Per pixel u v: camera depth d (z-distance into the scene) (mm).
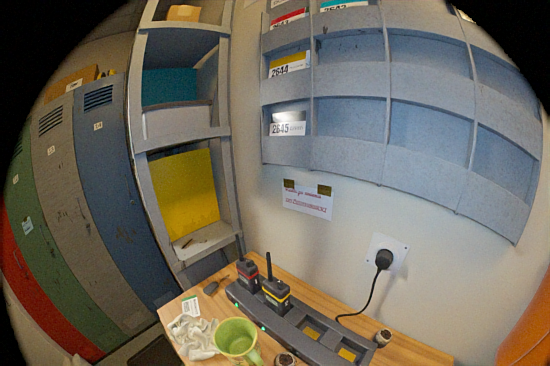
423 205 235
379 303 389
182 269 490
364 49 145
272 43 205
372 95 182
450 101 107
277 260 607
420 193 211
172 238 565
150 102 335
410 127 186
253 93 342
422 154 181
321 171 345
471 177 139
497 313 153
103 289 633
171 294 1104
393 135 213
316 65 208
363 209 321
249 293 422
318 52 192
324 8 104
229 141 465
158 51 189
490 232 152
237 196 565
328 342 310
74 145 273
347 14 93
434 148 176
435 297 273
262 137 366
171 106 295
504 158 86
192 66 383
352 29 116
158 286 992
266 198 499
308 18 130
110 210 594
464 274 211
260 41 212
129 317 825
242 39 247
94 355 521
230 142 464
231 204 575
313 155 308
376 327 379
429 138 174
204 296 468
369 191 296
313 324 378
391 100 175
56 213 289
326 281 487
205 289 474
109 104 331
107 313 663
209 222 679
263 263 603
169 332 322
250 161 472
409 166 205
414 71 115
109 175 524
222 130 417
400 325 365
